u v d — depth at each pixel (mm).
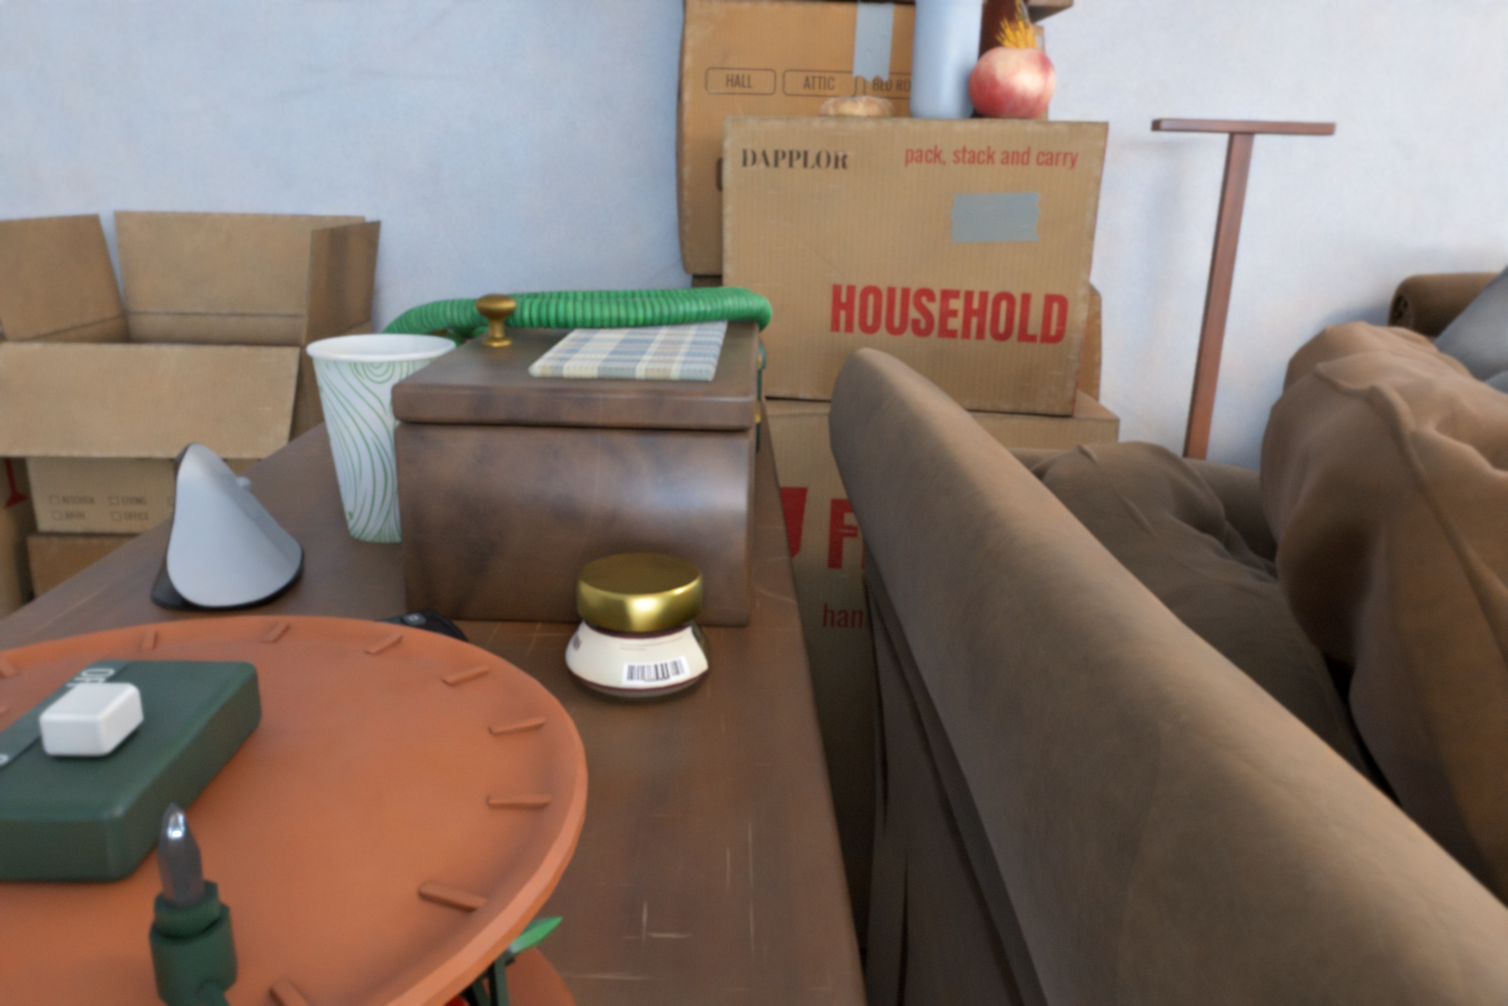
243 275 1951
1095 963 273
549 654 486
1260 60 1962
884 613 894
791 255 1219
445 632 460
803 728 426
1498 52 1968
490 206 2006
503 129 1967
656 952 302
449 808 212
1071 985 290
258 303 1965
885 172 1171
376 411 593
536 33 1921
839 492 1235
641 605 429
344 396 591
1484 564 309
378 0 1900
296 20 1906
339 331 1804
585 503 501
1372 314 2103
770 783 387
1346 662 468
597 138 1975
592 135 1974
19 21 1897
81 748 194
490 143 1974
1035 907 326
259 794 215
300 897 185
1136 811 273
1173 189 2025
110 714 196
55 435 1578
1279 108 1987
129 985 165
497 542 507
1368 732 386
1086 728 314
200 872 160
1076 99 1975
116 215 1918
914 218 1178
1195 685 301
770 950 304
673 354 548
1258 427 2164
